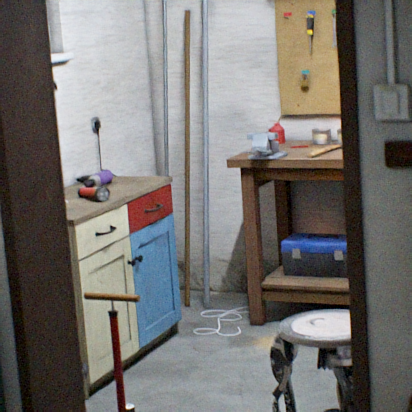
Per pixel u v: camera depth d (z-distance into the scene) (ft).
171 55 20.045
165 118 19.793
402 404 8.830
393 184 8.478
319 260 18.372
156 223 17.415
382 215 8.566
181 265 20.878
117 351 14.334
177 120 20.271
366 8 8.277
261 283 18.327
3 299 10.242
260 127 19.629
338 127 19.036
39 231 10.370
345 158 8.551
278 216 19.540
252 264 18.267
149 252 17.266
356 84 8.440
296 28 18.844
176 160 20.453
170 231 17.879
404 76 8.267
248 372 16.324
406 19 8.172
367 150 8.506
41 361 10.438
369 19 8.285
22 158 10.089
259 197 19.923
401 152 8.339
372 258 8.674
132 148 19.725
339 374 13.233
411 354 8.710
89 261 15.519
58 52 17.590
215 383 15.980
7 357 10.366
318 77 18.867
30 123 10.200
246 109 19.666
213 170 20.186
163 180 17.591
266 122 19.562
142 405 15.352
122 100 19.354
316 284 18.018
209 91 19.887
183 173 20.450
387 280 8.662
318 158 17.319
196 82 19.954
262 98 19.497
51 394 10.610
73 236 15.200
